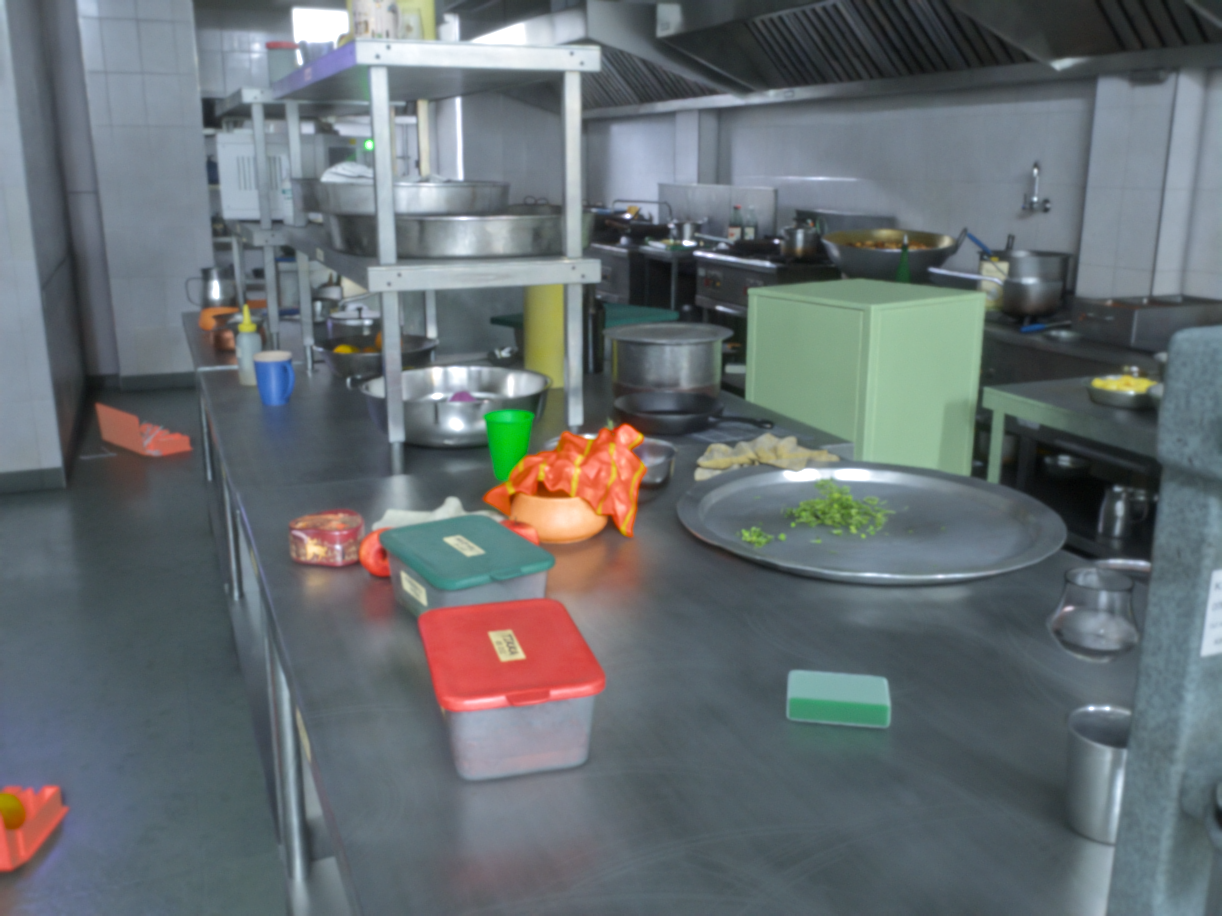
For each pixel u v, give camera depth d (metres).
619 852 0.864
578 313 2.046
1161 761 0.649
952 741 1.028
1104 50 4.259
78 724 2.902
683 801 0.932
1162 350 3.611
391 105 3.182
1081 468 4.362
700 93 7.279
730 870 0.842
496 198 2.111
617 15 6.385
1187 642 0.624
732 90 6.757
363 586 1.400
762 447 1.896
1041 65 4.563
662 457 1.809
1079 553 4.147
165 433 5.655
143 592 3.782
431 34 2.606
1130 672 1.164
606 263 7.304
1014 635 1.255
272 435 2.328
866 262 4.996
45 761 2.724
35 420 4.866
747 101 6.769
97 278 6.896
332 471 2.060
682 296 7.132
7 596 3.748
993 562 1.476
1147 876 0.667
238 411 2.547
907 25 5.078
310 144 3.408
